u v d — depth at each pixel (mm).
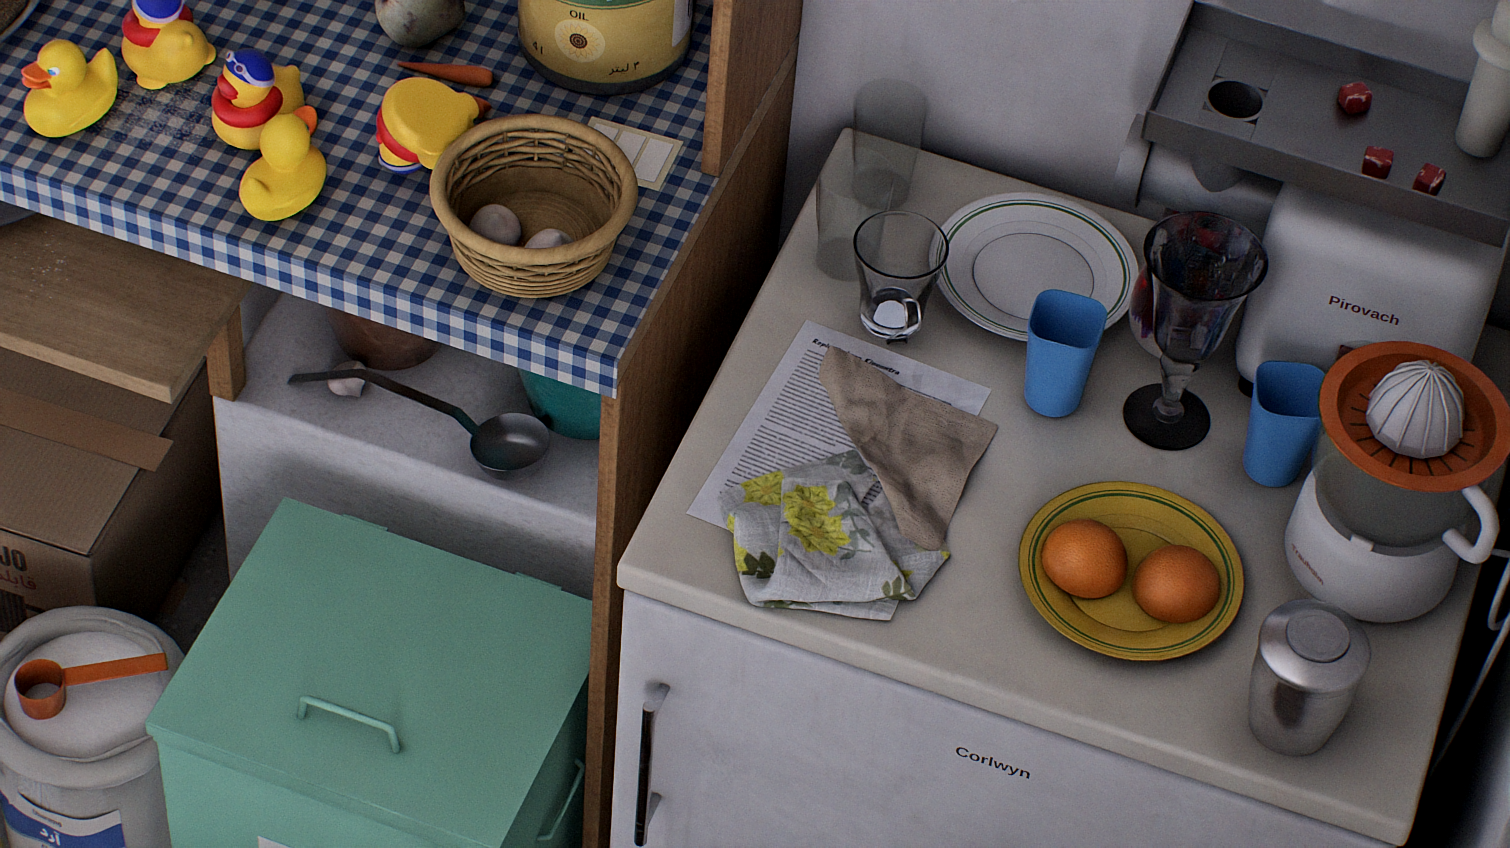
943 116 2871
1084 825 2547
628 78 2763
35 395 3385
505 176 2666
